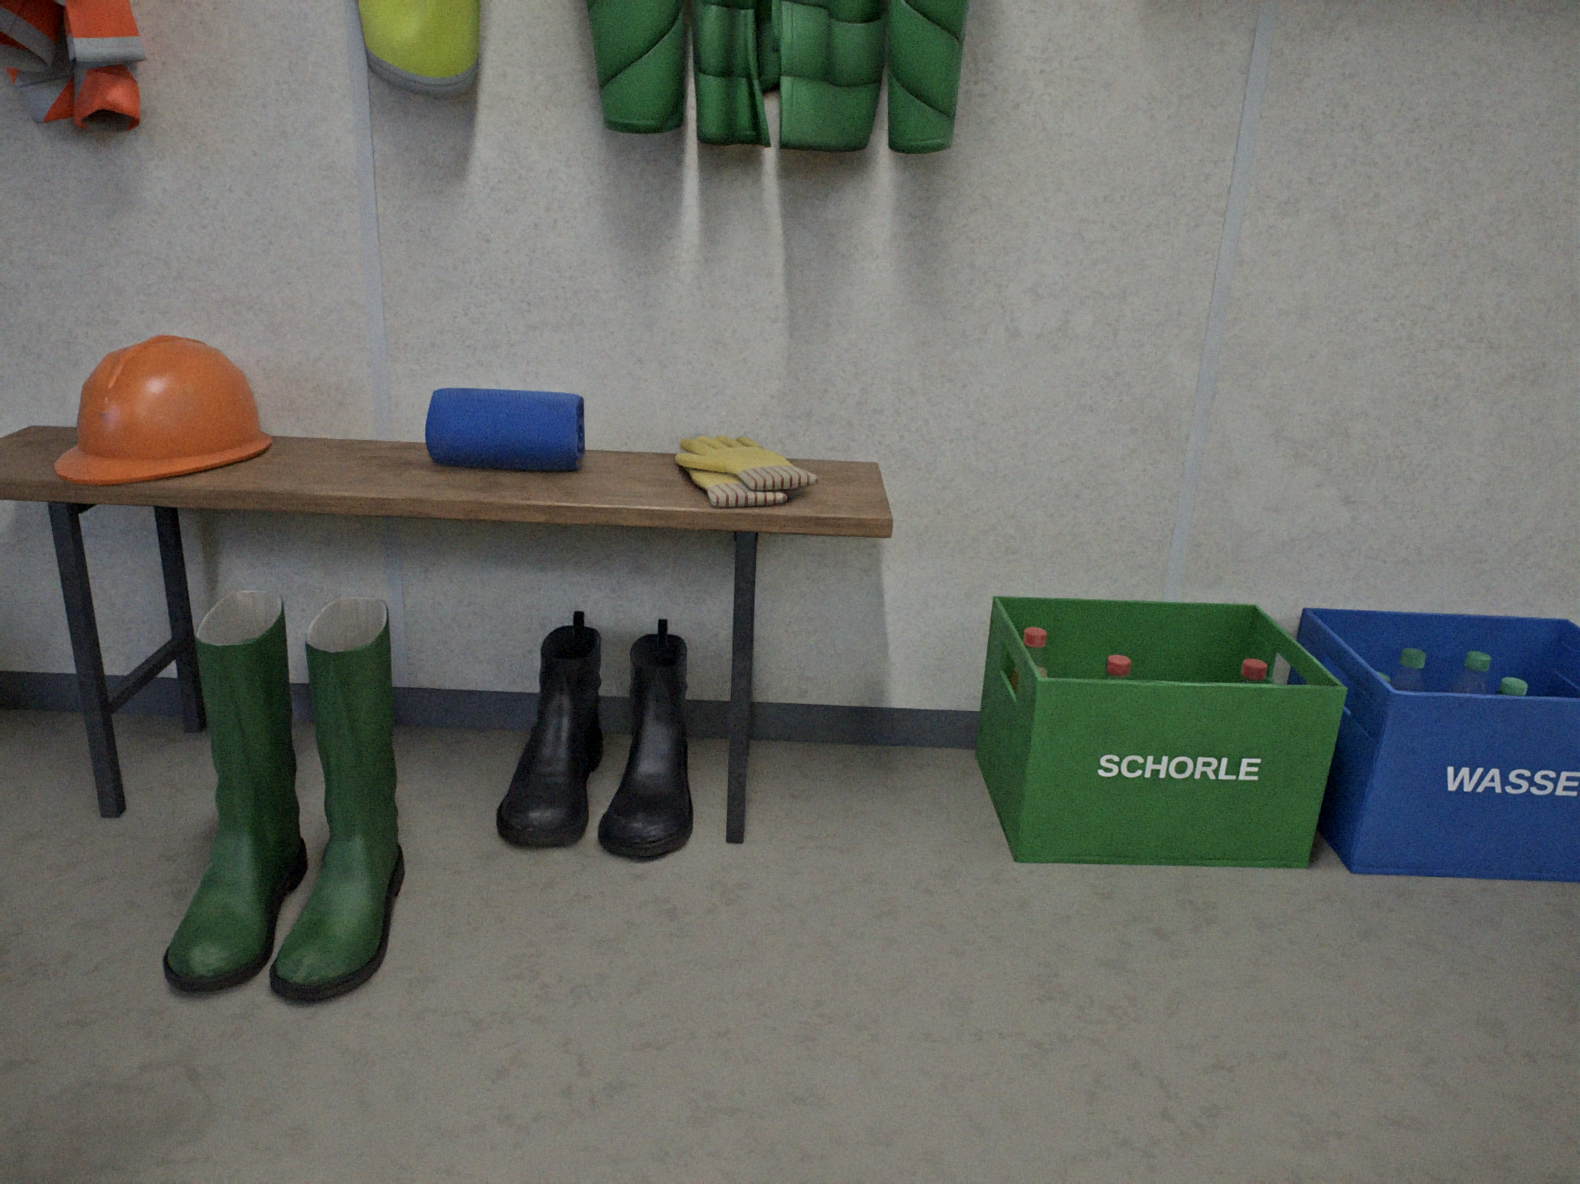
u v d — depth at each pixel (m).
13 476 1.515
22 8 1.496
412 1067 1.259
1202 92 1.624
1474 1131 1.240
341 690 1.384
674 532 1.843
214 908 1.398
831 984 1.410
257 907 1.415
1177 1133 1.220
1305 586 1.867
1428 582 1.863
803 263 1.704
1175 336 1.736
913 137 1.505
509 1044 1.297
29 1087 1.212
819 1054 1.303
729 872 1.612
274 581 1.874
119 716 1.943
